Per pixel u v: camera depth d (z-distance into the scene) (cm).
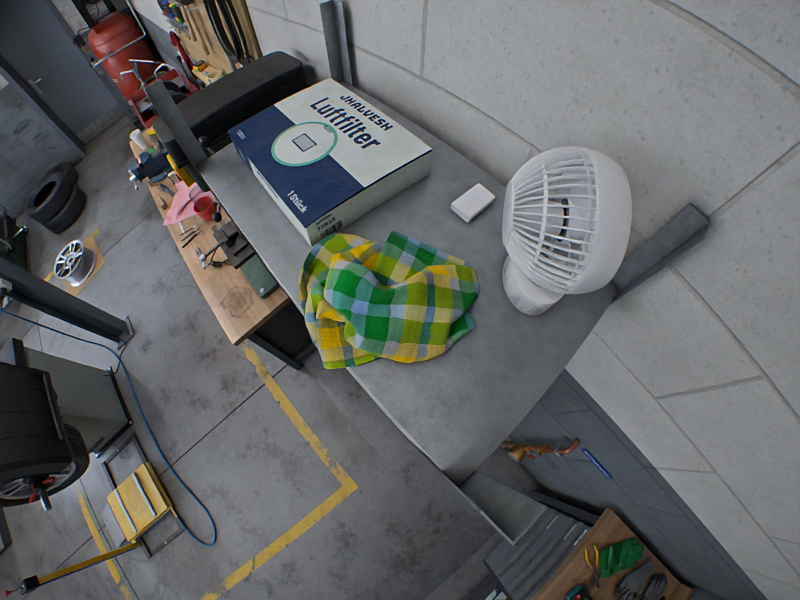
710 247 28.5
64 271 218.6
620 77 25.6
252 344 211.3
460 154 53.6
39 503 157.2
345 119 49.3
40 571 136.8
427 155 46.9
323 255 44.1
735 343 31.2
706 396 40.0
